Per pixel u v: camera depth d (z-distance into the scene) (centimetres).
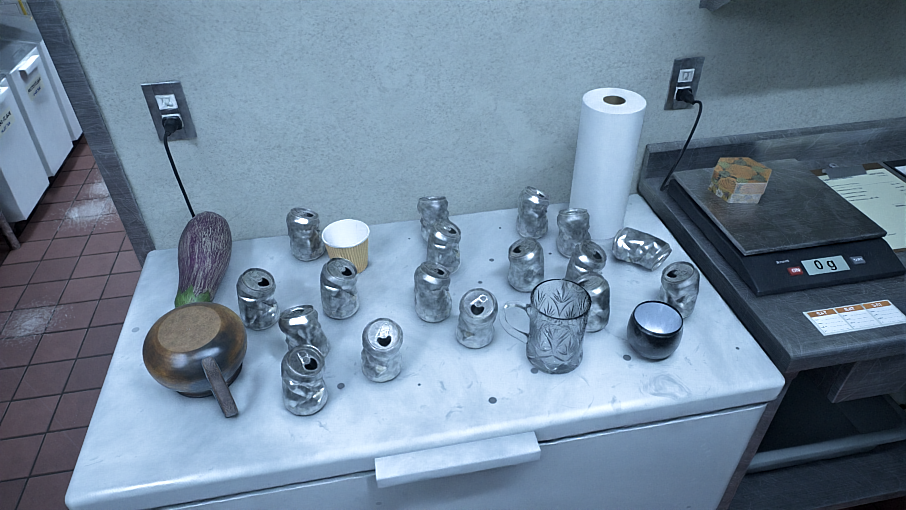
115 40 106.9
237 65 113.3
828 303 109.9
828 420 166.0
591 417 92.4
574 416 91.9
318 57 115.2
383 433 89.4
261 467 85.5
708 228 124.0
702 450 105.3
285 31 111.2
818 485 151.4
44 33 103.1
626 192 120.6
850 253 116.2
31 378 210.2
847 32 133.2
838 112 146.1
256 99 117.9
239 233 135.5
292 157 126.7
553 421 91.4
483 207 143.7
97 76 109.9
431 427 90.1
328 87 119.1
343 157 128.9
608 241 125.2
